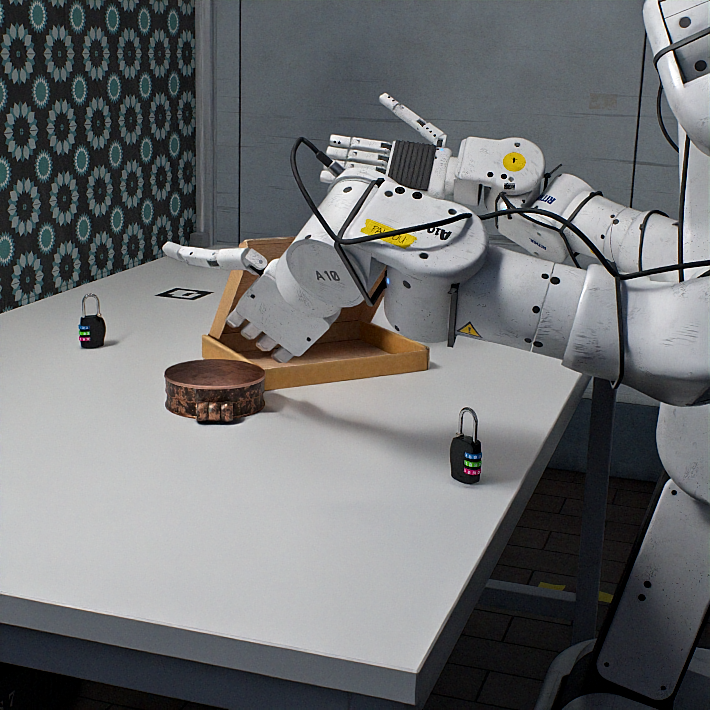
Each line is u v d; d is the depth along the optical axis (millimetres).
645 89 3147
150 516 977
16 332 1558
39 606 830
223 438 1171
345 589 857
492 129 3299
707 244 1239
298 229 3550
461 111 3314
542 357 1510
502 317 956
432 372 1427
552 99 3229
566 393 1357
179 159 2135
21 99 1654
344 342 1550
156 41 2007
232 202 3596
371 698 776
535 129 3262
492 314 958
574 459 3431
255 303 1121
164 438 1166
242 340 1483
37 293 1744
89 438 1160
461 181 1588
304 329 1114
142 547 917
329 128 3446
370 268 970
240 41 3478
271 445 1155
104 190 1895
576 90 3203
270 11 3420
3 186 1636
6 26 1604
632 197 3230
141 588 850
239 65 3491
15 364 1409
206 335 1452
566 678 1689
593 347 938
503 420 1253
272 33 3433
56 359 1436
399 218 961
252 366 1284
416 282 948
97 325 1483
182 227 2175
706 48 1006
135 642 812
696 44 1007
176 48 2078
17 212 1674
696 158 1233
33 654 855
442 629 806
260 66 3468
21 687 2022
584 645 1664
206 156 2189
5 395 1288
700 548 1329
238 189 3581
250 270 1101
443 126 3340
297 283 1033
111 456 1112
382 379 1391
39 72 1689
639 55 3132
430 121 3348
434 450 1155
